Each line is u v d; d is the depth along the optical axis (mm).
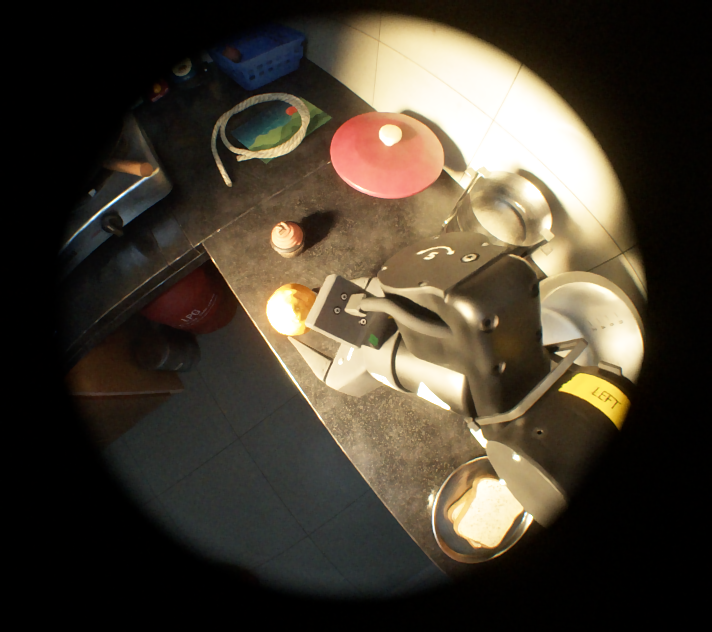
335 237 505
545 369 117
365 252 498
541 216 370
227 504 1086
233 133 573
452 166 532
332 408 424
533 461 80
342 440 412
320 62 637
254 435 1172
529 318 100
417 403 428
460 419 421
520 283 93
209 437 1164
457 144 484
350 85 614
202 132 579
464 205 377
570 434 80
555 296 356
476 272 101
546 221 358
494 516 355
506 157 416
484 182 391
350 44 511
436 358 130
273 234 451
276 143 563
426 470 400
